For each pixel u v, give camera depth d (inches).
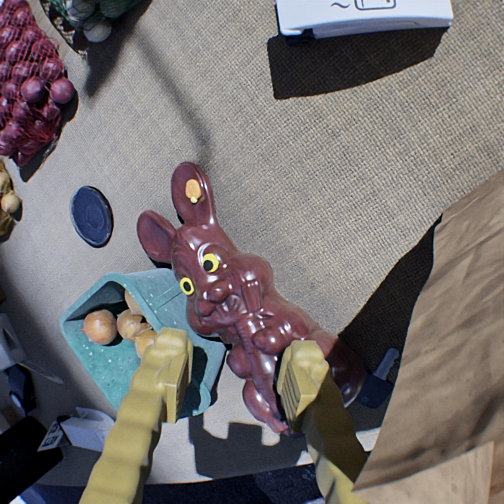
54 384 20.71
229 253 10.96
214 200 11.89
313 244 10.96
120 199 13.56
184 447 16.87
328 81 9.34
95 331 13.06
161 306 11.62
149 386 7.00
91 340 13.38
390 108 8.92
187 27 10.42
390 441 2.97
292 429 7.50
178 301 12.38
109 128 12.81
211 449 16.03
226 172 11.42
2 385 25.48
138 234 12.83
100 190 13.88
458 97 8.12
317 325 10.74
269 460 14.68
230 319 10.49
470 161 8.47
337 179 10.08
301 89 9.70
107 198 13.84
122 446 5.57
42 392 22.01
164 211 12.86
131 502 4.74
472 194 8.34
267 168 10.83
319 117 9.75
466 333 3.59
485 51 7.46
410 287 10.11
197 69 10.74
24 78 12.04
